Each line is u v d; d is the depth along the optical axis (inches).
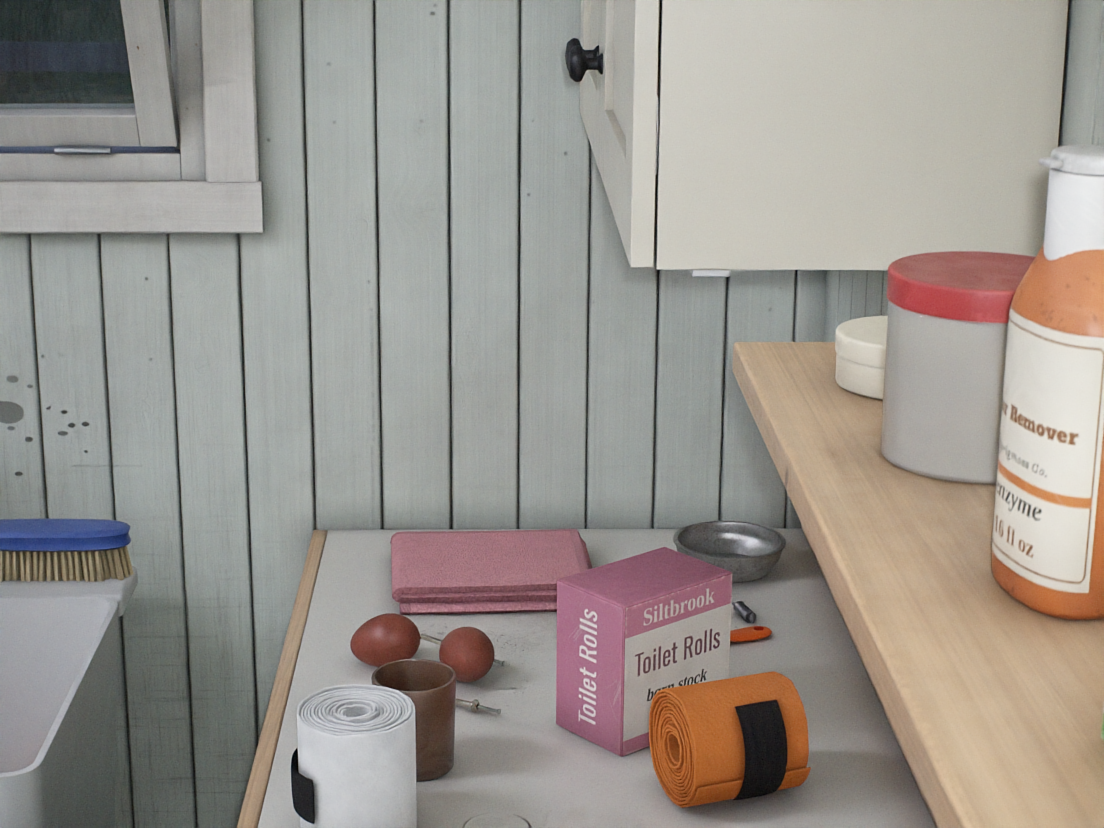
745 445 101.59
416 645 84.49
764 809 72.74
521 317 99.40
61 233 97.50
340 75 95.73
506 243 98.29
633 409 100.88
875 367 50.16
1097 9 54.39
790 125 57.54
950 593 37.34
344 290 98.71
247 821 71.48
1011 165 58.05
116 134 95.83
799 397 50.50
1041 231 58.63
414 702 73.53
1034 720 31.92
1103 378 34.56
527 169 97.26
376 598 92.78
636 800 73.37
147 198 96.36
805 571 96.64
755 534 98.45
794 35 56.81
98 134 95.81
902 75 57.22
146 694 104.53
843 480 43.94
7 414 99.87
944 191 58.21
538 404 100.65
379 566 96.87
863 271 89.23
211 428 100.52
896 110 57.50
